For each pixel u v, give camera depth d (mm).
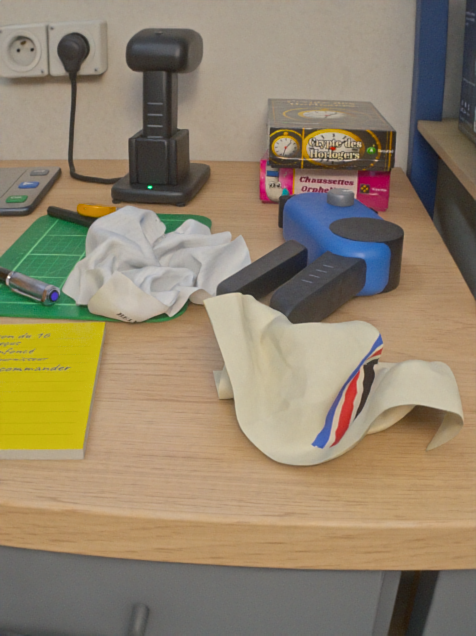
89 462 374
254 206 772
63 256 632
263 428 390
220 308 396
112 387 443
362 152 715
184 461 377
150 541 346
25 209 742
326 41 885
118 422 409
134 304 506
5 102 945
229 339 393
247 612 395
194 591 391
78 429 389
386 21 868
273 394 401
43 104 943
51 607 407
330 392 388
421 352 484
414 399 338
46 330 495
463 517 333
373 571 376
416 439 393
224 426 406
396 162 943
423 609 413
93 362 456
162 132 774
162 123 770
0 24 900
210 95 925
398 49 881
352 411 400
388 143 710
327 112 788
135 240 549
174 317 527
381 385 354
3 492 349
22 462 372
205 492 354
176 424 408
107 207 684
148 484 359
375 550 339
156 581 390
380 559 341
